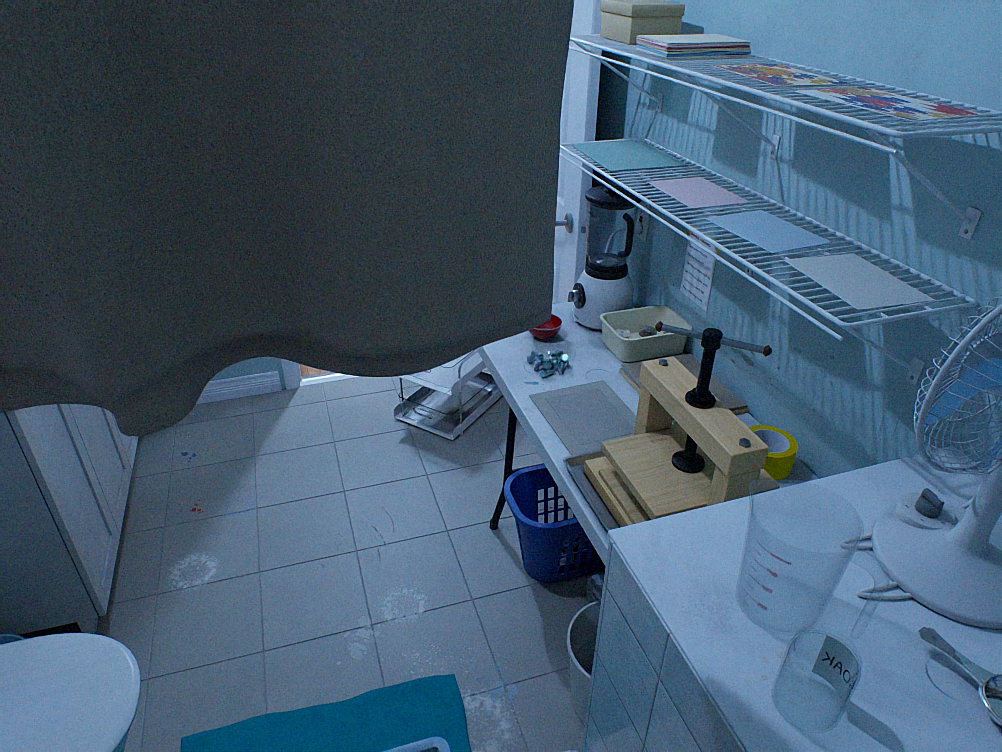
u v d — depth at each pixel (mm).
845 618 822
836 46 1204
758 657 777
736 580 873
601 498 1353
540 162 596
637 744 956
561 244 2201
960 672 758
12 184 459
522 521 1956
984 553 854
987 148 975
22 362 560
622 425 1552
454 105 523
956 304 1064
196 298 585
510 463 2156
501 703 1802
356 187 527
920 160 1083
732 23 1457
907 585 847
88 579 1825
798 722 711
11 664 1364
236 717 1761
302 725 1738
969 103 989
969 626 811
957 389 744
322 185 530
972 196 1009
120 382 528
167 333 563
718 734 730
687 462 1258
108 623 2001
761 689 743
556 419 1572
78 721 1265
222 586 2124
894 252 1161
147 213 523
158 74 501
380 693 1812
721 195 1443
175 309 567
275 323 631
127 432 585
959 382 732
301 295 599
